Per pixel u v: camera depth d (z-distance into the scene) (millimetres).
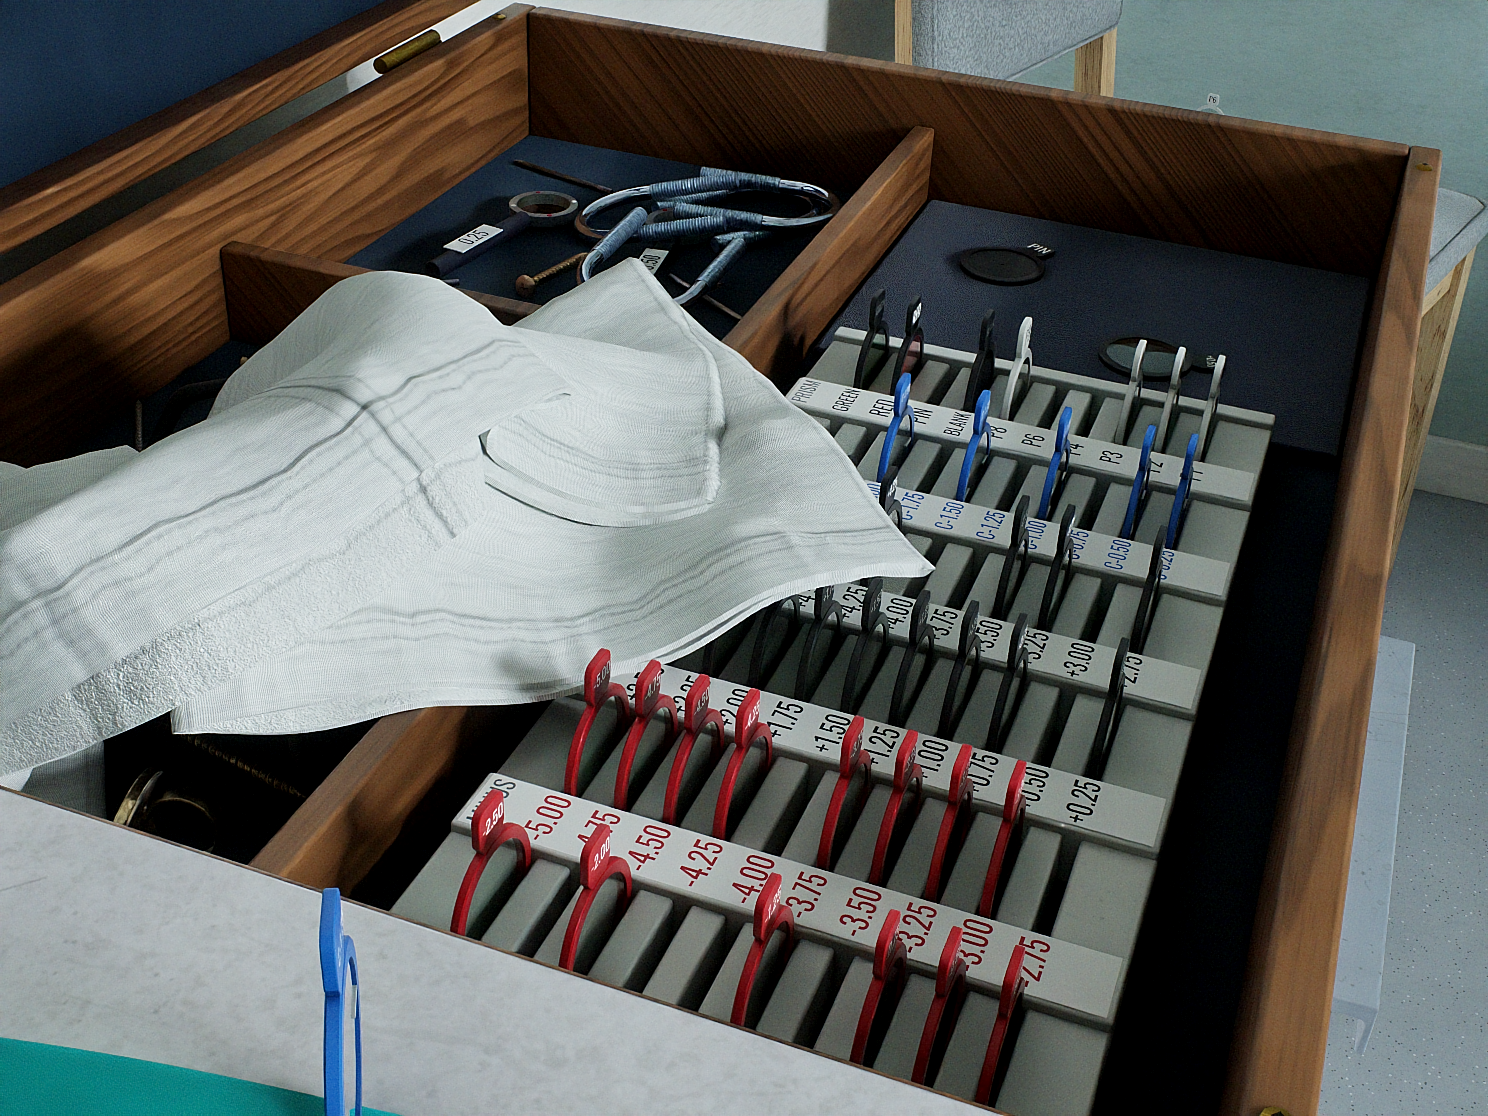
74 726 439
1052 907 461
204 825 474
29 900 322
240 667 439
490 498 491
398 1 833
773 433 552
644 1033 302
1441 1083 1464
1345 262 803
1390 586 2091
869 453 623
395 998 306
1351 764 415
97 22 659
